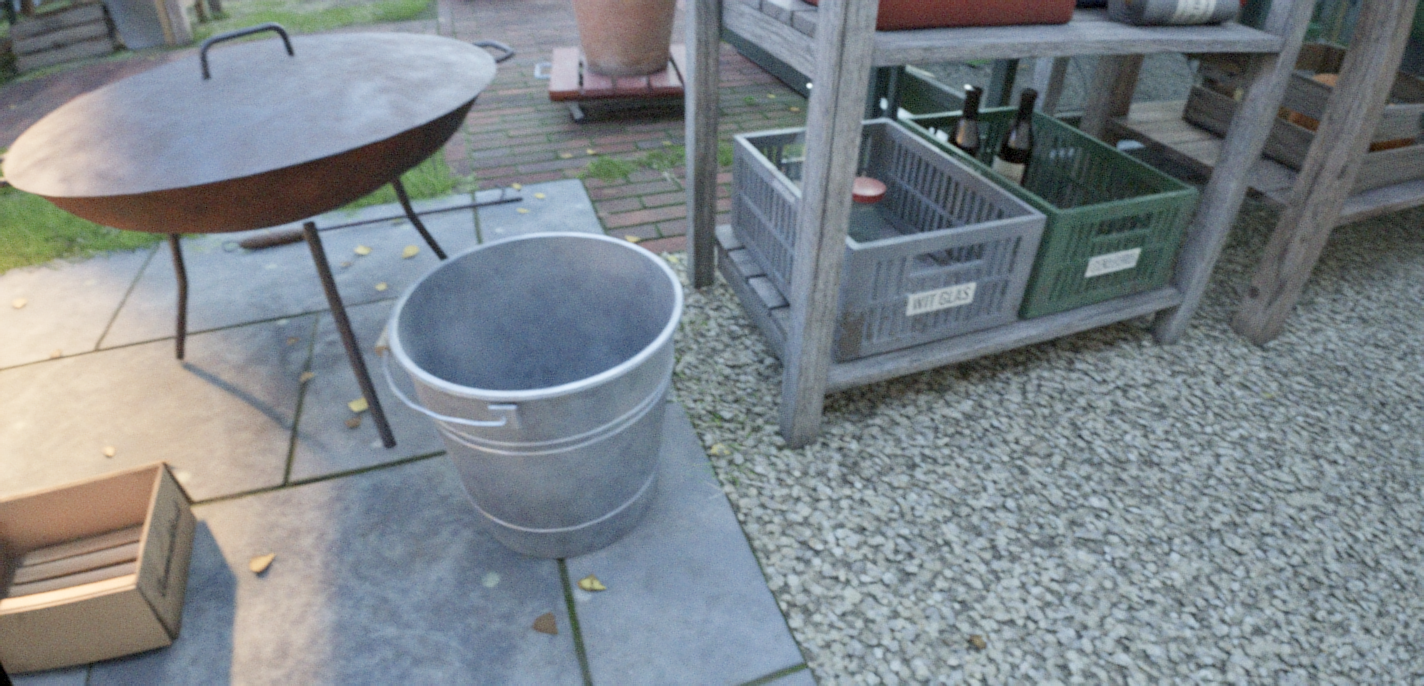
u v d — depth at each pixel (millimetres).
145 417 891
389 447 852
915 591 717
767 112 1991
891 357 884
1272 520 777
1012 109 1217
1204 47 758
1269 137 1144
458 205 1422
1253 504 798
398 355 601
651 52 1861
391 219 1374
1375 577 700
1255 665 627
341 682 610
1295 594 687
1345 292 1231
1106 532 778
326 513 776
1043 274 913
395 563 725
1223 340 1099
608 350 854
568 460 633
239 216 646
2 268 1202
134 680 584
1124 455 876
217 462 832
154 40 2817
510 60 2428
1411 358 1057
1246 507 795
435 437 885
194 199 598
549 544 718
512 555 740
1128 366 1029
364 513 779
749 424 918
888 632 672
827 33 606
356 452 858
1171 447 888
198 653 618
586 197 1493
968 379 1003
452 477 830
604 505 703
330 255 1270
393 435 886
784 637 670
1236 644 648
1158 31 758
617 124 1880
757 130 1861
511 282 801
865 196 1043
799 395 827
